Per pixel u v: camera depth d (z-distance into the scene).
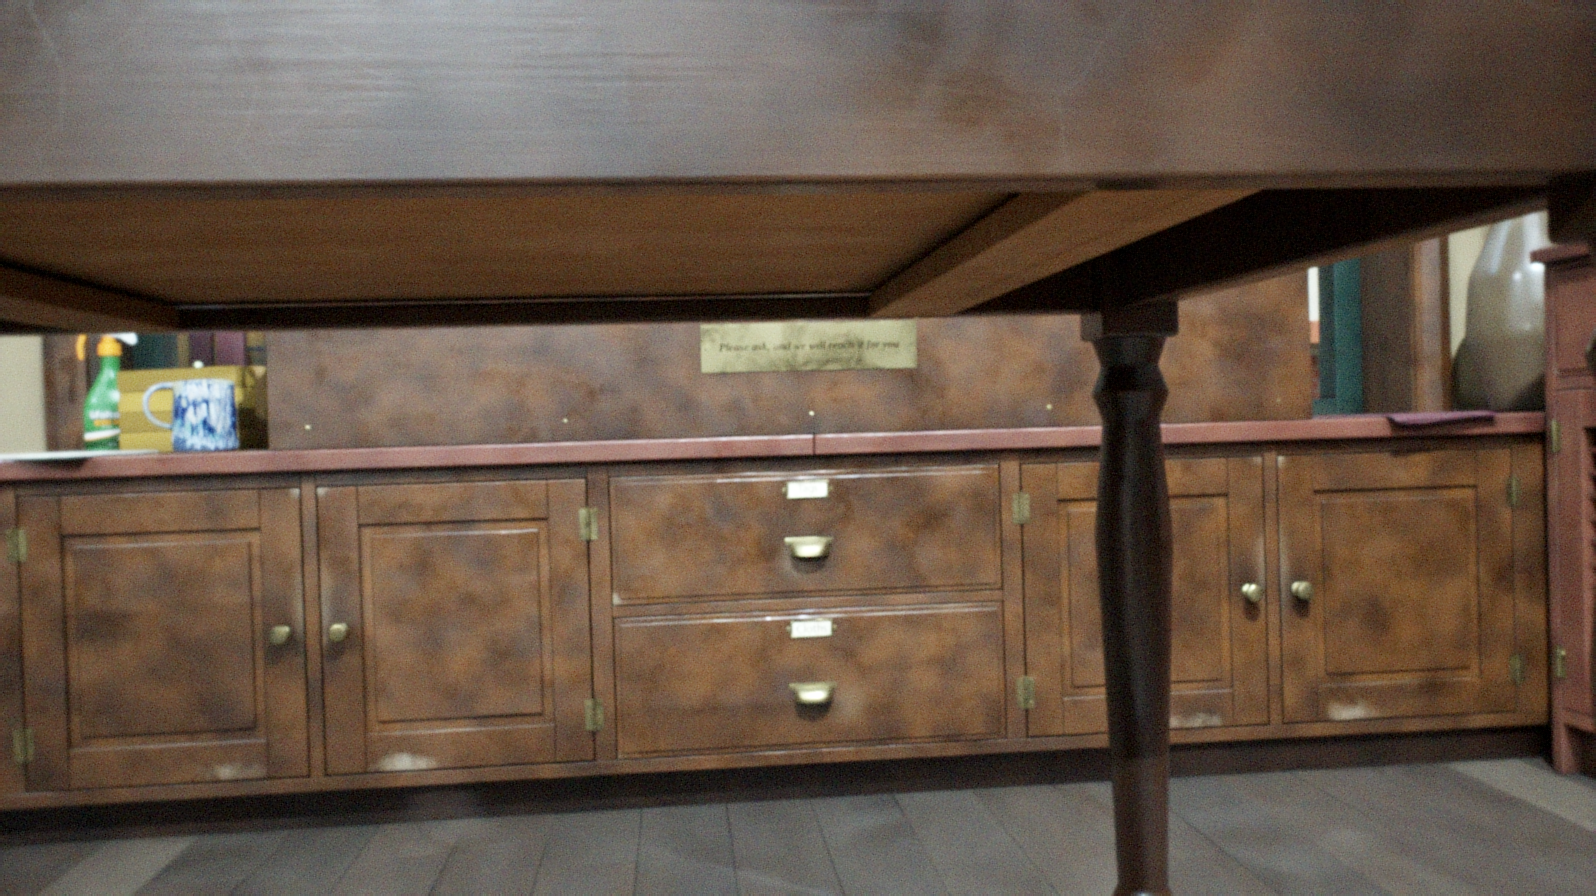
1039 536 1.977
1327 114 0.324
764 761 1.939
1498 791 1.934
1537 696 2.061
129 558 1.847
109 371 2.177
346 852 1.803
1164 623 0.734
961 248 0.487
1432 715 2.055
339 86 0.300
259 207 0.407
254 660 1.870
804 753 1.945
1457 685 2.048
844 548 1.945
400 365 1.887
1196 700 2.006
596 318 0.705
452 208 0.418
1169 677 0.740
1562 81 0.330
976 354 1.972
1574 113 0.330
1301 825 1.801
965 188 0.325
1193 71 0.320
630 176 0.307
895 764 2.005
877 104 0.312
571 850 1.782
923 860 1.700
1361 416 2.096
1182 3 0.320
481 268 0.574
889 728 1.956
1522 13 0.329
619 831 1.859
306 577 1.870
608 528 1.912
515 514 1.899
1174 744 2.049
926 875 1.644
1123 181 0.322
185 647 1.856
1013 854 1.714
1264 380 2.019
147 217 0.420
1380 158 0.325
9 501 1.828
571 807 1.956
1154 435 0.734
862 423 1.956
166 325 0.666
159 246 0.483
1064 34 0.317
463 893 1.629
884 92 0.313
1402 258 2.518
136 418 2.099
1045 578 1.979
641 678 1.917
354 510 1.875
